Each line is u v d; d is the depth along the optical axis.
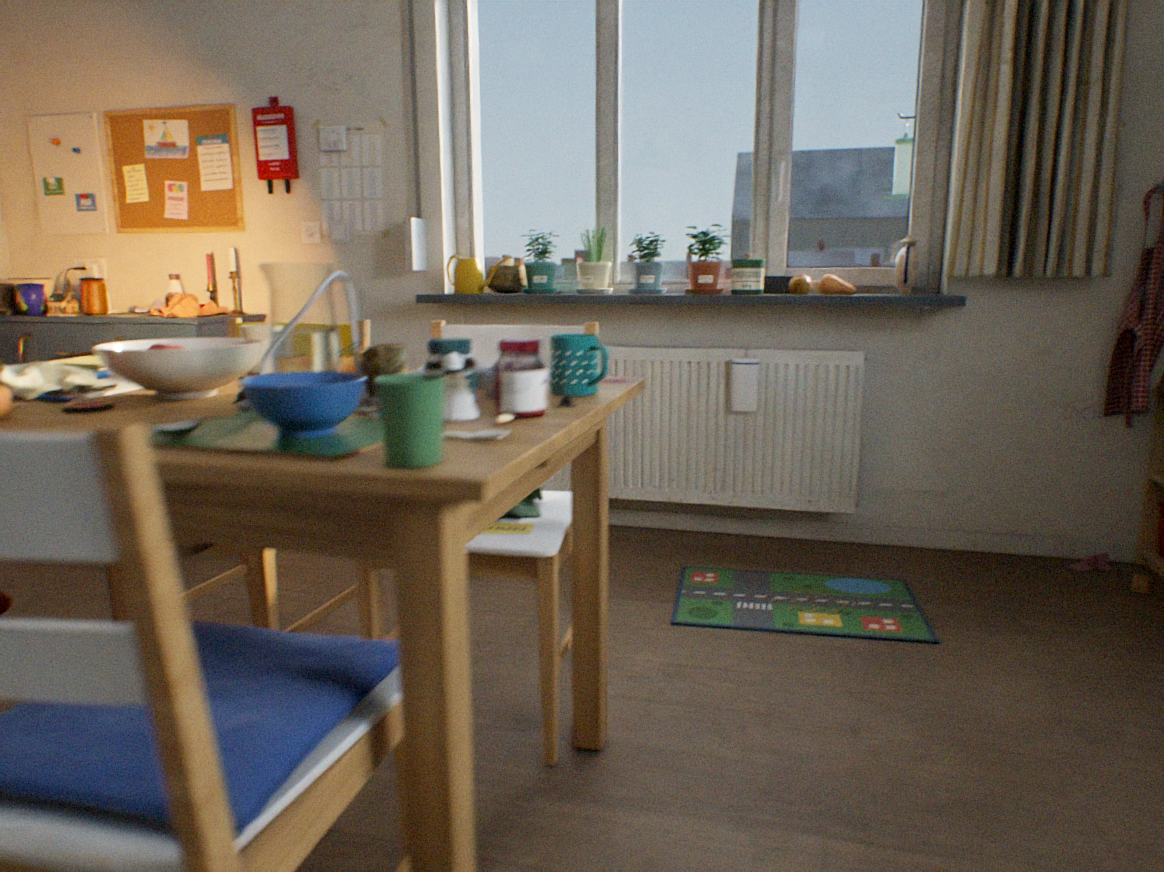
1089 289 2.620
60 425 1.074
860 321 2.810
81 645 0.615
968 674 1.969
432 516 0.844
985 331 2.718
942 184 2.776
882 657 2.058
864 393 2.851
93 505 0.574
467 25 3.085
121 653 0.613
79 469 0.569
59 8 3.354
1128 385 2.578
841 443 2.782
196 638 1.039
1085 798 1.499
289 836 0.772
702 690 1.895
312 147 3.192
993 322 2.707
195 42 3.232
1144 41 2.461
